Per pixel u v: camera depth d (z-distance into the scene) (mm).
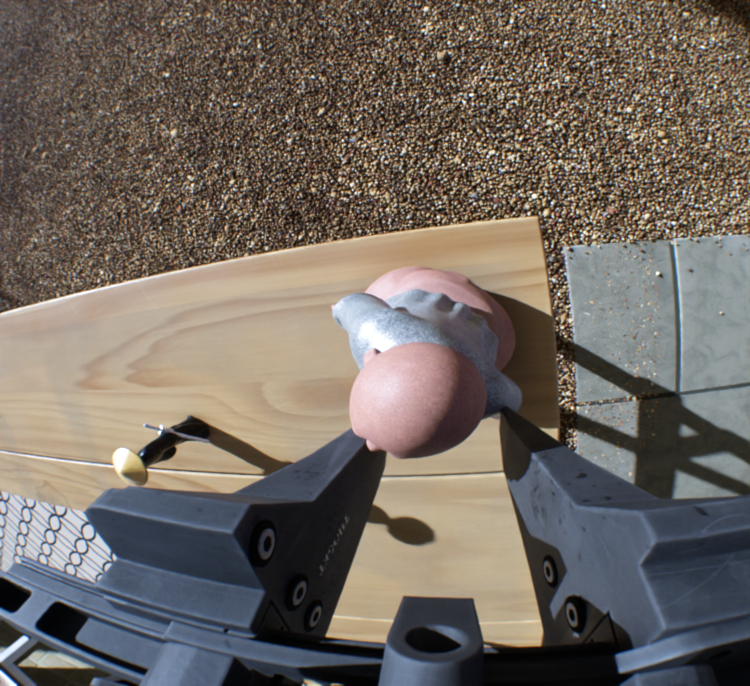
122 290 252
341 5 838
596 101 777
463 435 82
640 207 811
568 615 57
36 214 1186
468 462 225
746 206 739
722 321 809
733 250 769
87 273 1181
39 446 314
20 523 363
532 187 861
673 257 814
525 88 803
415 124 884
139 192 1075
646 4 663
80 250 1171
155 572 55
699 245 789
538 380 207
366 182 940
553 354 203
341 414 235
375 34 842
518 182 859
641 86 736
